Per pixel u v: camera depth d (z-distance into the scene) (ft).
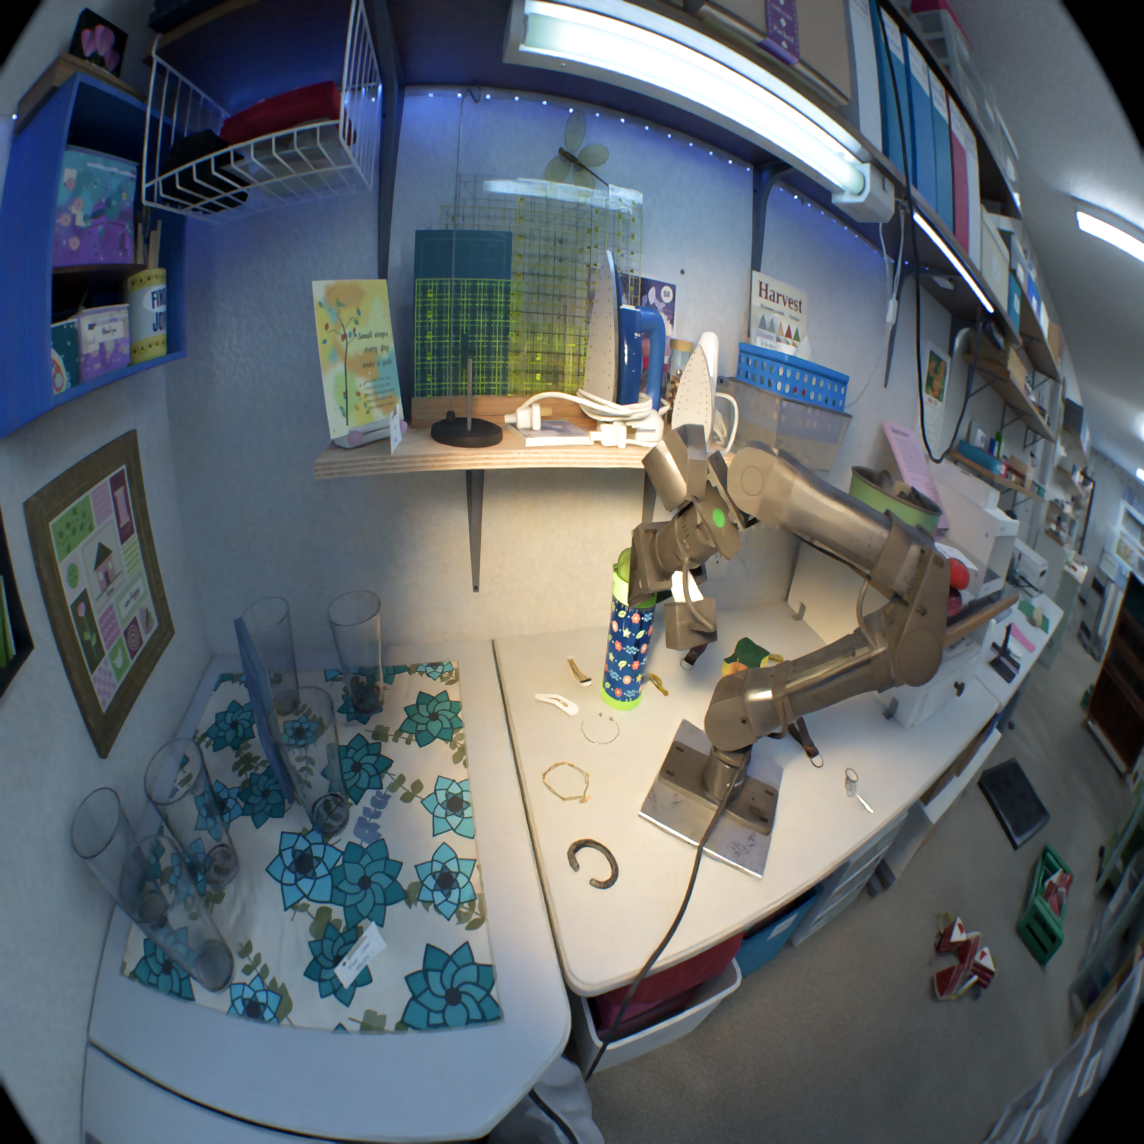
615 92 1.659
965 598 1.843
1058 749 4.179
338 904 1.348
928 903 3.131
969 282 1.891
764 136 1.467
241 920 1.159
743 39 1.044
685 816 1.798
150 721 1.539
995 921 2.477
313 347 1.958
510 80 1.608
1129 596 2.984
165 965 0.859
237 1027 0.838
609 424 1.874
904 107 1.239
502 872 1.585
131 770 1.299
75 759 0.888
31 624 0.699
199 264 1.552
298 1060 0.845
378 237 1.843
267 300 1.781
